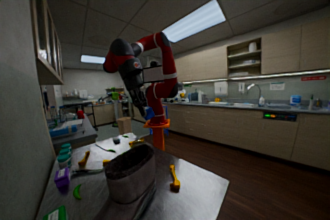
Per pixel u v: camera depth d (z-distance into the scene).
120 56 0.354
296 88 1.343
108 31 1.608
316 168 1.003
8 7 0.251
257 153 1.500
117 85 4.707
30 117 0.334
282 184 0.940
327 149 0.898
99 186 0.309
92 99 3.961
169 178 0.350
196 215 0.215
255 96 1.801
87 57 2.593
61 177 0.294
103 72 4.179
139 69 0.369
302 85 1.287
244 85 1.883
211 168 1.391
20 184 0.211
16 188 0.195
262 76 1.509
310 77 1.210
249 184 1.022
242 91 1.900
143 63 3.905
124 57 0.356
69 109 2.993
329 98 1.103
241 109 1.578
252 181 1.053
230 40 1.953
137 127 3.613
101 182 0.327
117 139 0.667
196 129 2.313
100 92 4.176
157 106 0.947
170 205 0.247
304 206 0.701
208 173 0.355
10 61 0.252
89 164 0.425
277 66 1.294
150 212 0.230
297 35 1.081
